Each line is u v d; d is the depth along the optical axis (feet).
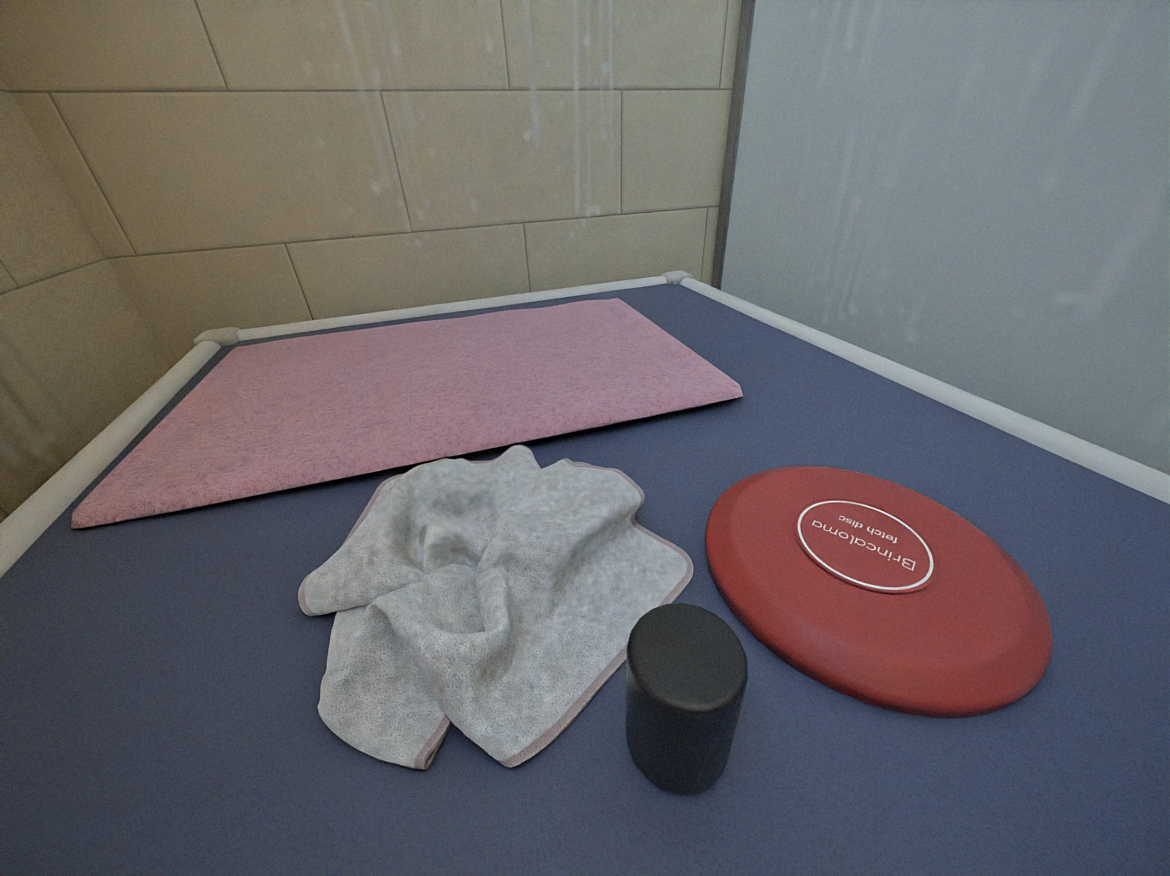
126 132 2.032
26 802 0.647
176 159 2.129
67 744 0.710
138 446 1.384
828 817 0.603
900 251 2.045
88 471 1.298
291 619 0.904
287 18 2.027
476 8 2.225
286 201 2.343
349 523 1.143
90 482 1.281
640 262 3.171
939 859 0.562
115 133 2.022
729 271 3.229
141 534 1.110
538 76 2.445
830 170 2.296
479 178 2.587
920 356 2.058
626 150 2.779
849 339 2.397
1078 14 1.381
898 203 2.009
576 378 1.664
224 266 2.389
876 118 2.024
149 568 1.019
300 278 2.531
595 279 3.121
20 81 1.860
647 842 0.591
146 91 1.991
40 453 1.648
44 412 1.700
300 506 1.203
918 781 0.633
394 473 1.324
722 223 3.156
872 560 0.885
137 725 0.735
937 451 1.282
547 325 2.194
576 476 1.115
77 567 1.019
